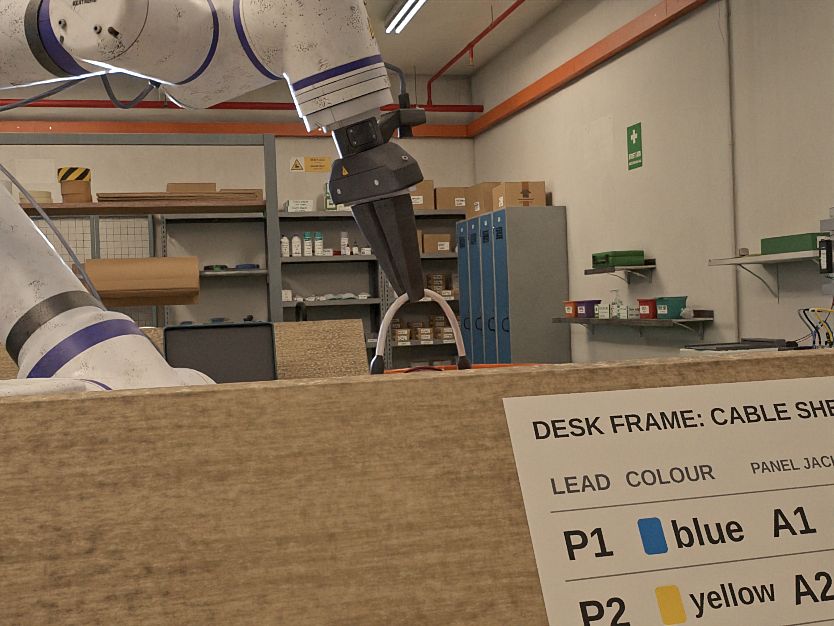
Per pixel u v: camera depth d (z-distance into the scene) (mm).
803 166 4228
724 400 698
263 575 574
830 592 643
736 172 4725
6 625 534
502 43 7659
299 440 619
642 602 614
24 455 579
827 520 669
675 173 5291
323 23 932
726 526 651
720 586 629
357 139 982
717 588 628
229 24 958
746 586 633
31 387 884
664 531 640
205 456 601
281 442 616
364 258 8030
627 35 5608
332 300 7964
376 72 962
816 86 4121
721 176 4854
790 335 4366
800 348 3554
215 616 558
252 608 564
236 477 599
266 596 569
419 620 581
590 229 6385
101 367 1063
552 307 6734
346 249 8011
